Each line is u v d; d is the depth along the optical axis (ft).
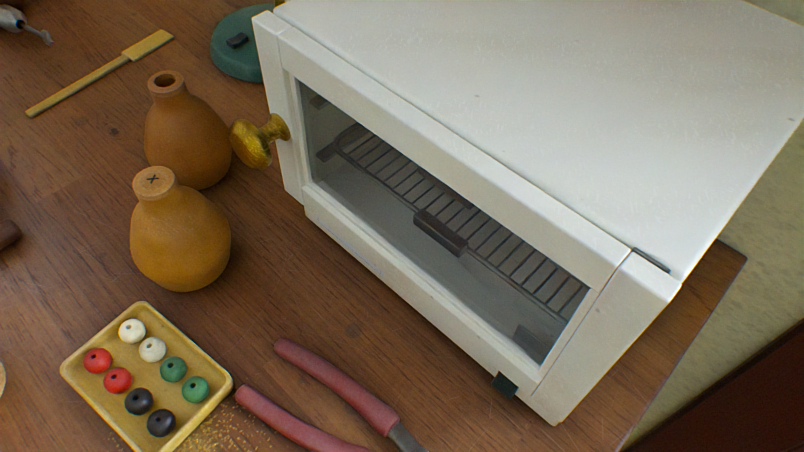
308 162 1.230
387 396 1.253
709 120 0.870
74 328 1.325
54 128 1.720
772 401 1.703
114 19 2.069
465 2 1.044
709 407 1.924
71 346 1.298
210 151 1.472
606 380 1.293
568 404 0.991
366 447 1.185
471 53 0.951
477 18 1.014
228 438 1.186
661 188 0.781
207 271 1.307
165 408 1.210
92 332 1.321
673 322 1.390
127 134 1.716
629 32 1.004
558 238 0.747
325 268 1.450
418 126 0.839
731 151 0.830
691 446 2.127
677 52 0.973
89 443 1.171
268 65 1.049
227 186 1.605
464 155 0.806
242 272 1.434
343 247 1.447
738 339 1.725
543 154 0.813
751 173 0.804
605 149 0.823
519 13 1.029
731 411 1.858
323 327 1.349
